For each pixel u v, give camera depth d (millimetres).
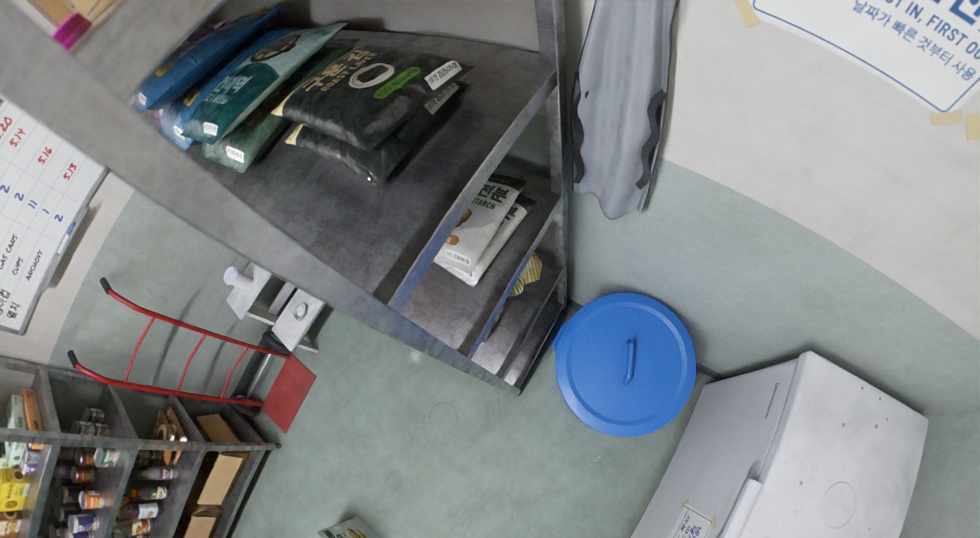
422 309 777
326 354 1861
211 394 1596
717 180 581
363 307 348
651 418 1001
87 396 895
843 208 444
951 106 213
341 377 1803
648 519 1275
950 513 467
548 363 1700
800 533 613
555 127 626
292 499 1590
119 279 955
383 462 1622
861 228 446
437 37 573
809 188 463
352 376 1798
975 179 242
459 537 1459
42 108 63
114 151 100
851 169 382
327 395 1777
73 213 702
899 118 275
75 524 647
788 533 620
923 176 301
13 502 440
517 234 811
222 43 504
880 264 470
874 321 589
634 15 365
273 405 1786
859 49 250
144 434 1211
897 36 208
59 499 680
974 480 441
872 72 259
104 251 863
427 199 435
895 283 473
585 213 947
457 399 1693
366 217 440
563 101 575
